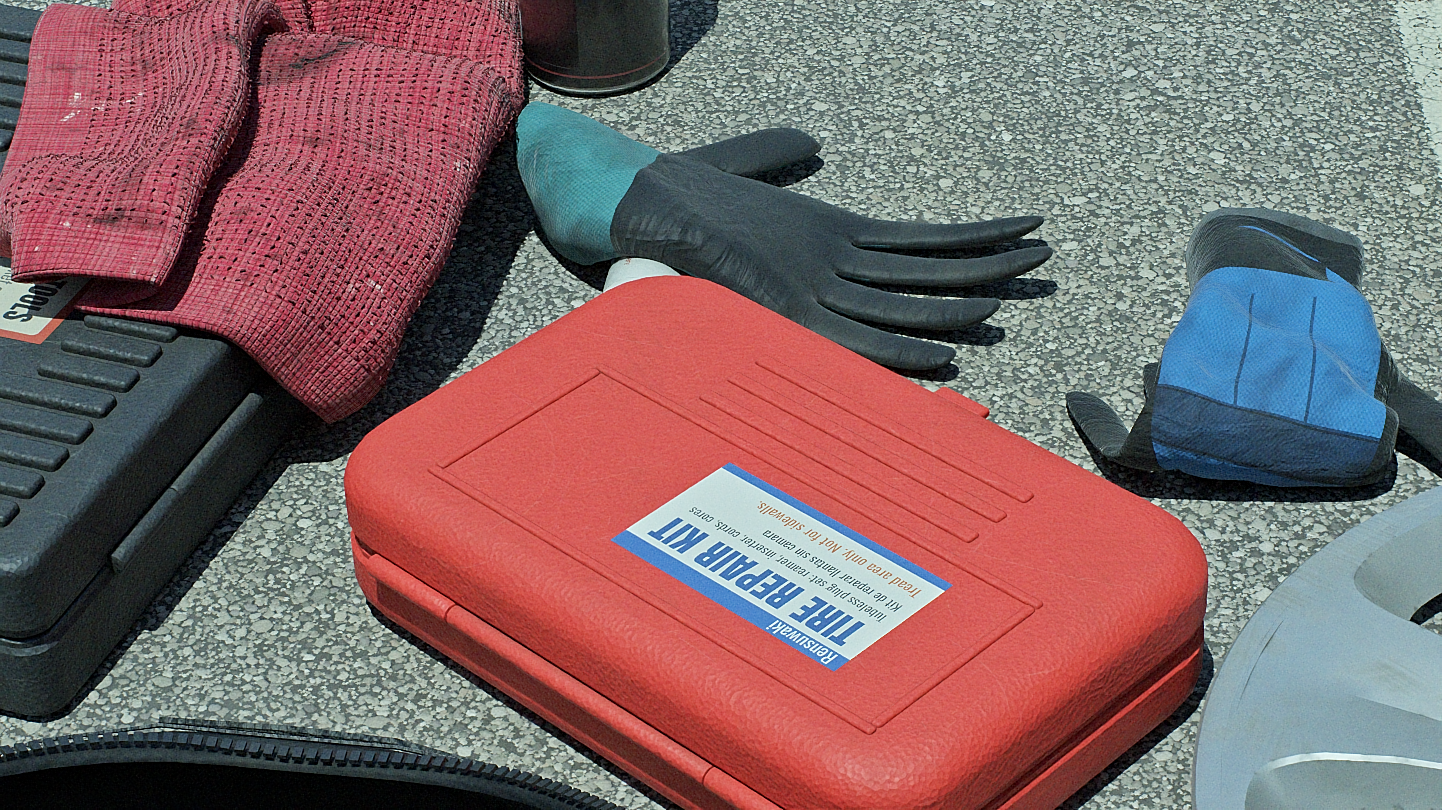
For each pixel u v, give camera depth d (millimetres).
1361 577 1046
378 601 1070
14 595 1014
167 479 1085
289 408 1165
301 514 1136
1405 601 1054
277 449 1169
